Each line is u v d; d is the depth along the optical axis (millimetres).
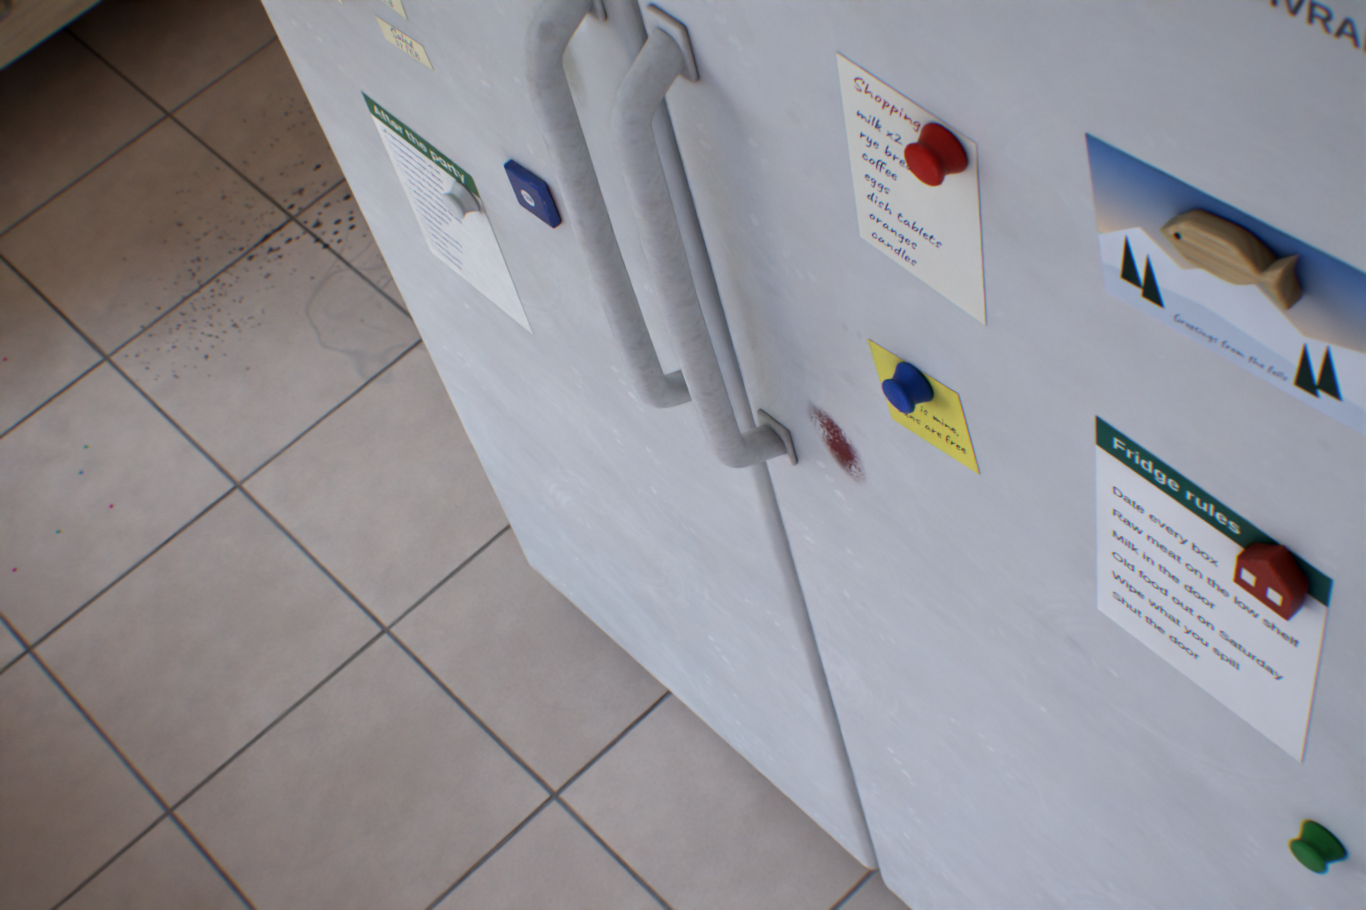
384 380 2895
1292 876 1335
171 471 2874
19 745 2664
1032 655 1425
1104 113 914
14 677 2726
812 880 2355
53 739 2659
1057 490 1214
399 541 2733
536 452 2129
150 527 2825
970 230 1080
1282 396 958
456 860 2454
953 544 1399
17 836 2589
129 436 2924
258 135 3224
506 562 2681
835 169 1155
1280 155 839
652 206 1257
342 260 3043
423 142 1711
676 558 1982
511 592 2653
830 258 1240
